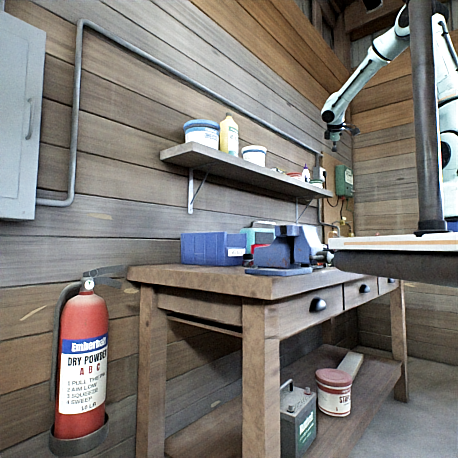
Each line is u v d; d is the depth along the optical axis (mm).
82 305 833
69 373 804
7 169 737
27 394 836
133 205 1117
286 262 764
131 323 1088
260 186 1740
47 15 920
